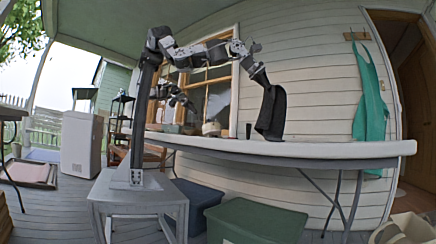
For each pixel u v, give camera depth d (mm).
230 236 583
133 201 426
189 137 636
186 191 1027
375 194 484
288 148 380
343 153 274
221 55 490
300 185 929
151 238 700
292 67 1117
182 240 497
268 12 1318
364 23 623
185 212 517
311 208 819
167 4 1704
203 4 1717
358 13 646
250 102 1336
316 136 925
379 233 294
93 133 1472
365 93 611
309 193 865
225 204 844
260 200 1105
